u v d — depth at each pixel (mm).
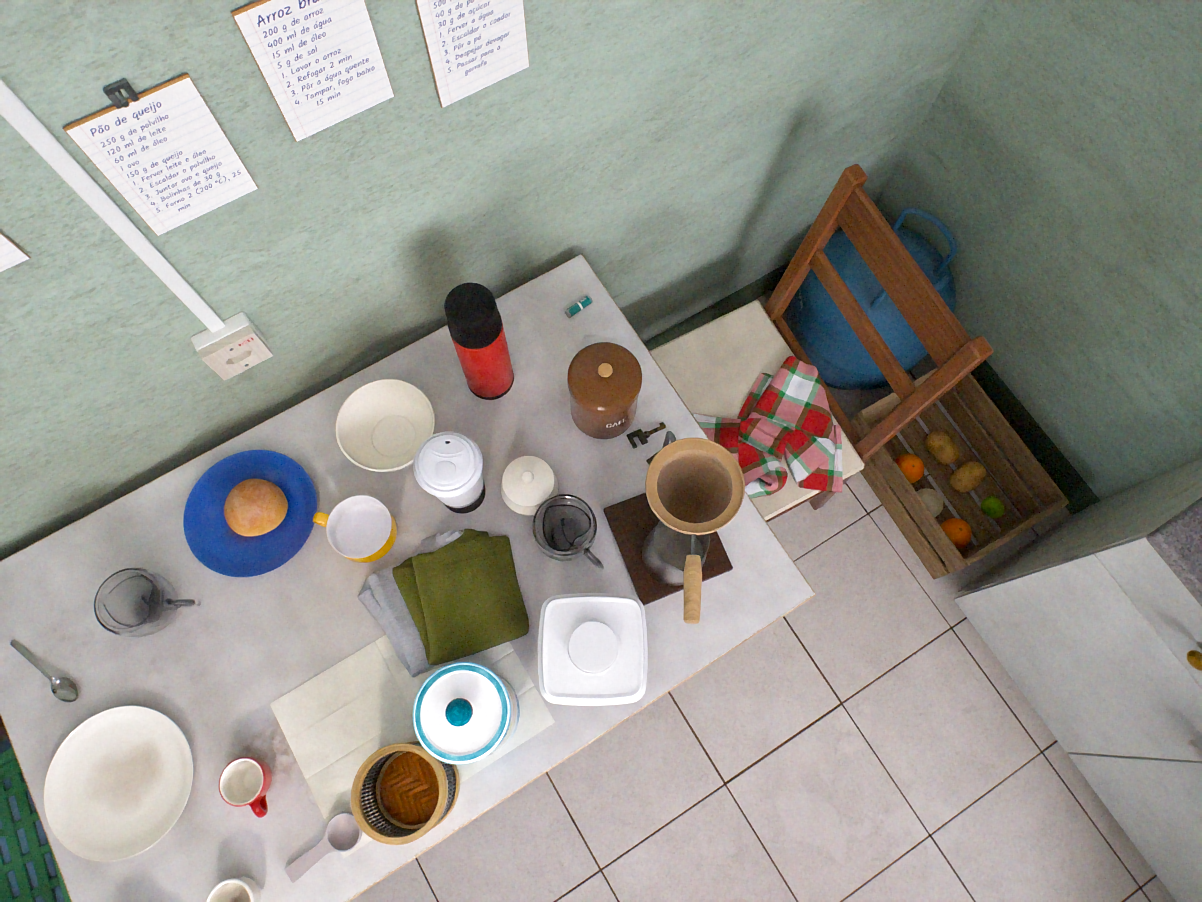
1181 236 1459
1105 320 1702
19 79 703
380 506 1283
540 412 1360
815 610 2025
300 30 804
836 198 1427
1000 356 2045
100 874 1136
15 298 896
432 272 1297
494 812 1869
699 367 1728
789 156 1646
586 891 1823
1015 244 1813
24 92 715
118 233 884
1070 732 1786
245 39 780
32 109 731
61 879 1284
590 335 1405
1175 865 1687
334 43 837
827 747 1928
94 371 1063
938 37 1565
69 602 1248
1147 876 1858
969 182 1839
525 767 1191
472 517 1303
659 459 989
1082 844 1876
